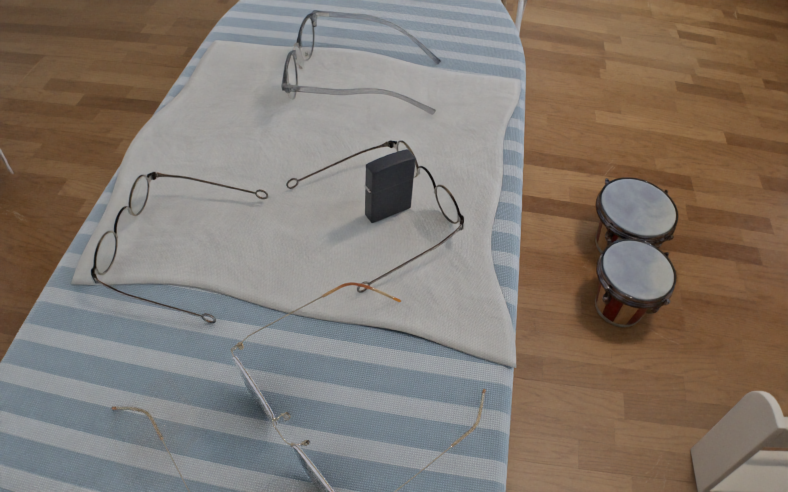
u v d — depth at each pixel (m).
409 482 0.373
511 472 1.278
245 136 0.572
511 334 0.445
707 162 1.951
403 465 0.380
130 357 0.419
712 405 1.390
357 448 0.386
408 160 0.477
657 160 1.943
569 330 1.515
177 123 0.580
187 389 0.406
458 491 0.371
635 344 1.495
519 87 0.638
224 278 0.466
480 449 0.389
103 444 0.377
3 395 0.393
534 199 1.802
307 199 0.523
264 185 0.531
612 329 1.521
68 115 1.972
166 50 2.229
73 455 0.371
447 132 0.586
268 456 0.380
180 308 0.447
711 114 2.123
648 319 1.544
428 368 0.425
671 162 1.940
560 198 1.810
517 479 1.269
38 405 0.391
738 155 1.984
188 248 0.483
